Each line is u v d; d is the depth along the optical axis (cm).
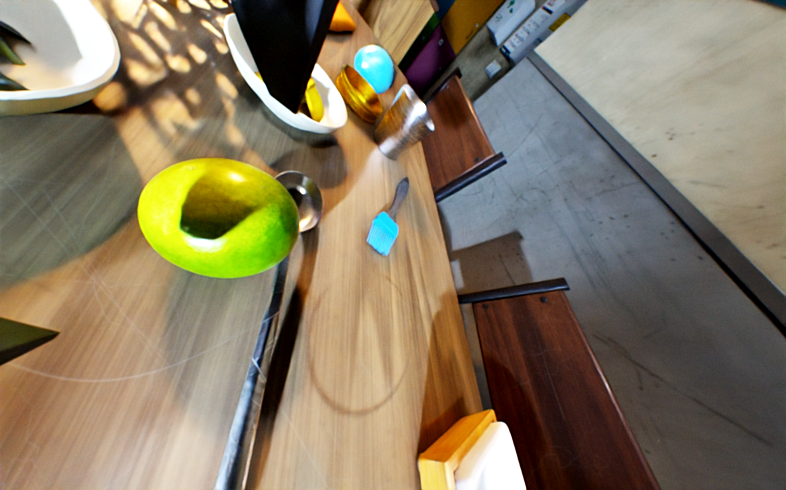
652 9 47.6
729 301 30.9
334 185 17.7
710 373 30.5
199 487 6.8
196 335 8.1
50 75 7.3
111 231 7.4
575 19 61.2
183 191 5.9
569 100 55.9
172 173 6.1
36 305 5.9
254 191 7.0
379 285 17.3
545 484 26.2
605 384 25.8
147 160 8.9
